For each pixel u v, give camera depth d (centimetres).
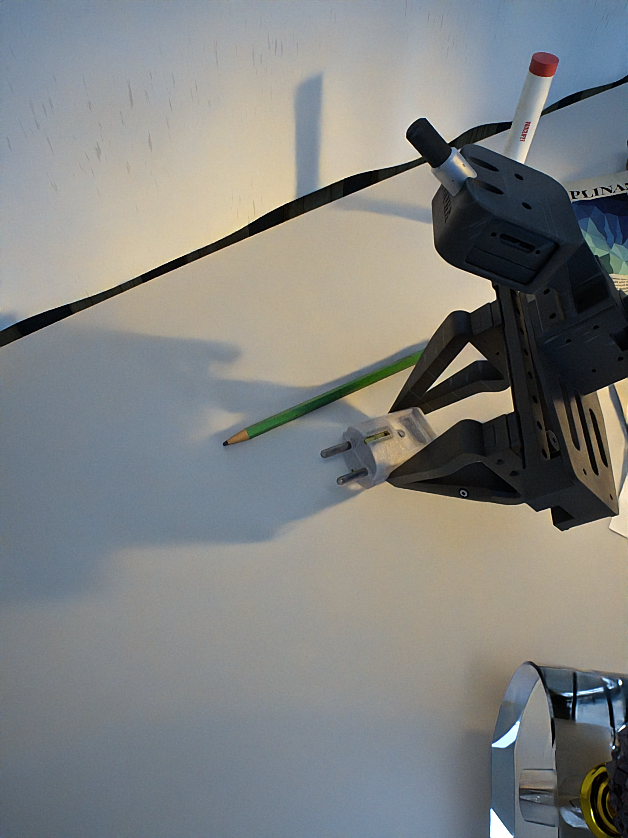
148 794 24.6
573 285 22.6
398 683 27.3
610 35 54.4
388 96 44.5
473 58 46.8
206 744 25.8
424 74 44.2
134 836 23.7
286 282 42.2
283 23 35.5
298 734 26.0
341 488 33.0
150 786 24.8
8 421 35.3
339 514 32.1
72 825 23.9
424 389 32.6
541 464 22.7
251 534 31.4
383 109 45.3
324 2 36.0
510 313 28.5
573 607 29.3
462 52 45.2
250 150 40.8
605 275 22.3
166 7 30.0
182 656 27.9
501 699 26.9
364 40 39.9
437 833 23.9
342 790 24.8
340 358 38.3
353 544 31.2
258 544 31.1
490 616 29.1
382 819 24.2
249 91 37.3
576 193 47.8
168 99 33.9
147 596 29.5
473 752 25.7
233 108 37.3
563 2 46.4
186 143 36.8
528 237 19.0
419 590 29.8
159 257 42.4
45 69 28.5
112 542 31.1
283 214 58.4
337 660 27.9
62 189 34.0
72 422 35.3
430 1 39.4
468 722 26.4
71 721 26.2
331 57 39.5
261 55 36.1
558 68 53.0
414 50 42.0
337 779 25.1
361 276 42.6
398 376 37.5
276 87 38.6
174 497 32.6
